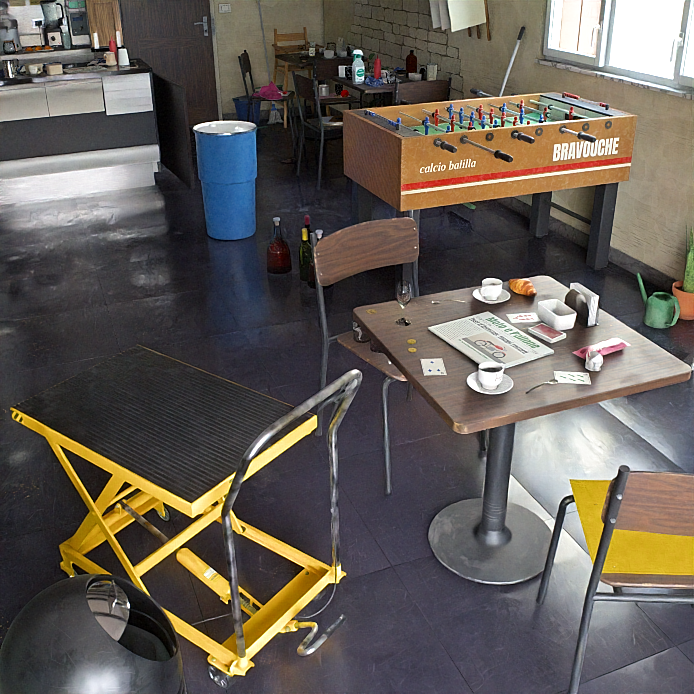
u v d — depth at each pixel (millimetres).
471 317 2313
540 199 4944
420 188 3871
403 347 2166
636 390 1978
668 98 4038
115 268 4737
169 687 1369
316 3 8257
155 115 5990
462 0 5272
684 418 3183
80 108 5766
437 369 2053
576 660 1824
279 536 2600
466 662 2131
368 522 2656
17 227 5461
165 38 7807
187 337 3903
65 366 3657
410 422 3196
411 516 2680
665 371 2025
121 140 5984
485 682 2071
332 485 2091
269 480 2870
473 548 2490
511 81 5339
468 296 2462
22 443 3099
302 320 4053
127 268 4733
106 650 1287
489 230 5230
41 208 5839
